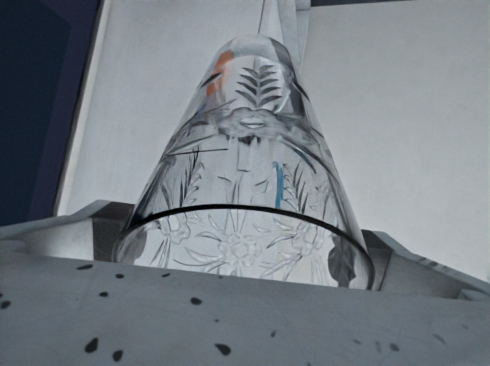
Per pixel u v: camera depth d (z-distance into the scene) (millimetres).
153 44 570
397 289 70
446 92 1122
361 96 1221
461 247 1041
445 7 1164
